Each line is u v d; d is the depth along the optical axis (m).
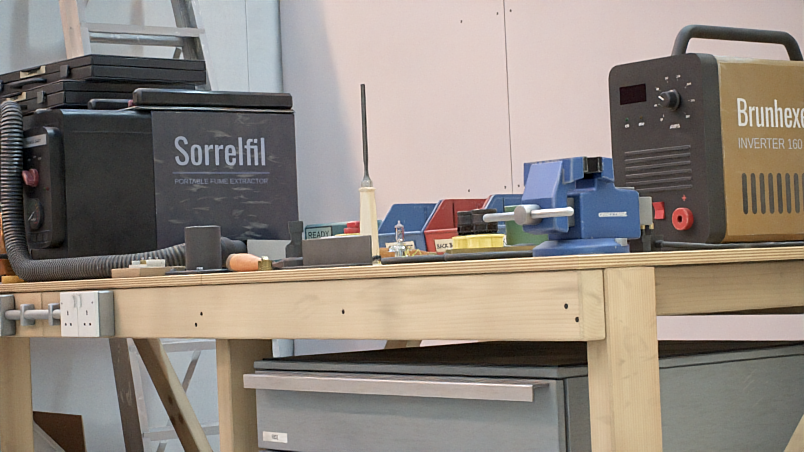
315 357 2.972
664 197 2.682
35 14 5.598
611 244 2.389
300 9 6.056
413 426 2.673
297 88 6.079
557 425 2.416
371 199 2.939
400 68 5.611
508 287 2.412
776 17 4.377
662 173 2.682
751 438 2.648
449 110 5.417
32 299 3.600
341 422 2.824
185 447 4.597
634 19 4.774
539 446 2.445
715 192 2.622
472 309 2.475
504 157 5.215
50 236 3.734
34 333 3.596
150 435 4.994
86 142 3.773
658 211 2.691
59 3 5.452
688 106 2.639
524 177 2.448
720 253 2.464
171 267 3.312
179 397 4.645
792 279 2.624
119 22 5.782
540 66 5.081
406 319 2.597
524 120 5.141
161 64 4.307
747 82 2.684
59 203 3.740
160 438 5.014
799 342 2.750
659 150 2.686
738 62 2.674
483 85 5.286
